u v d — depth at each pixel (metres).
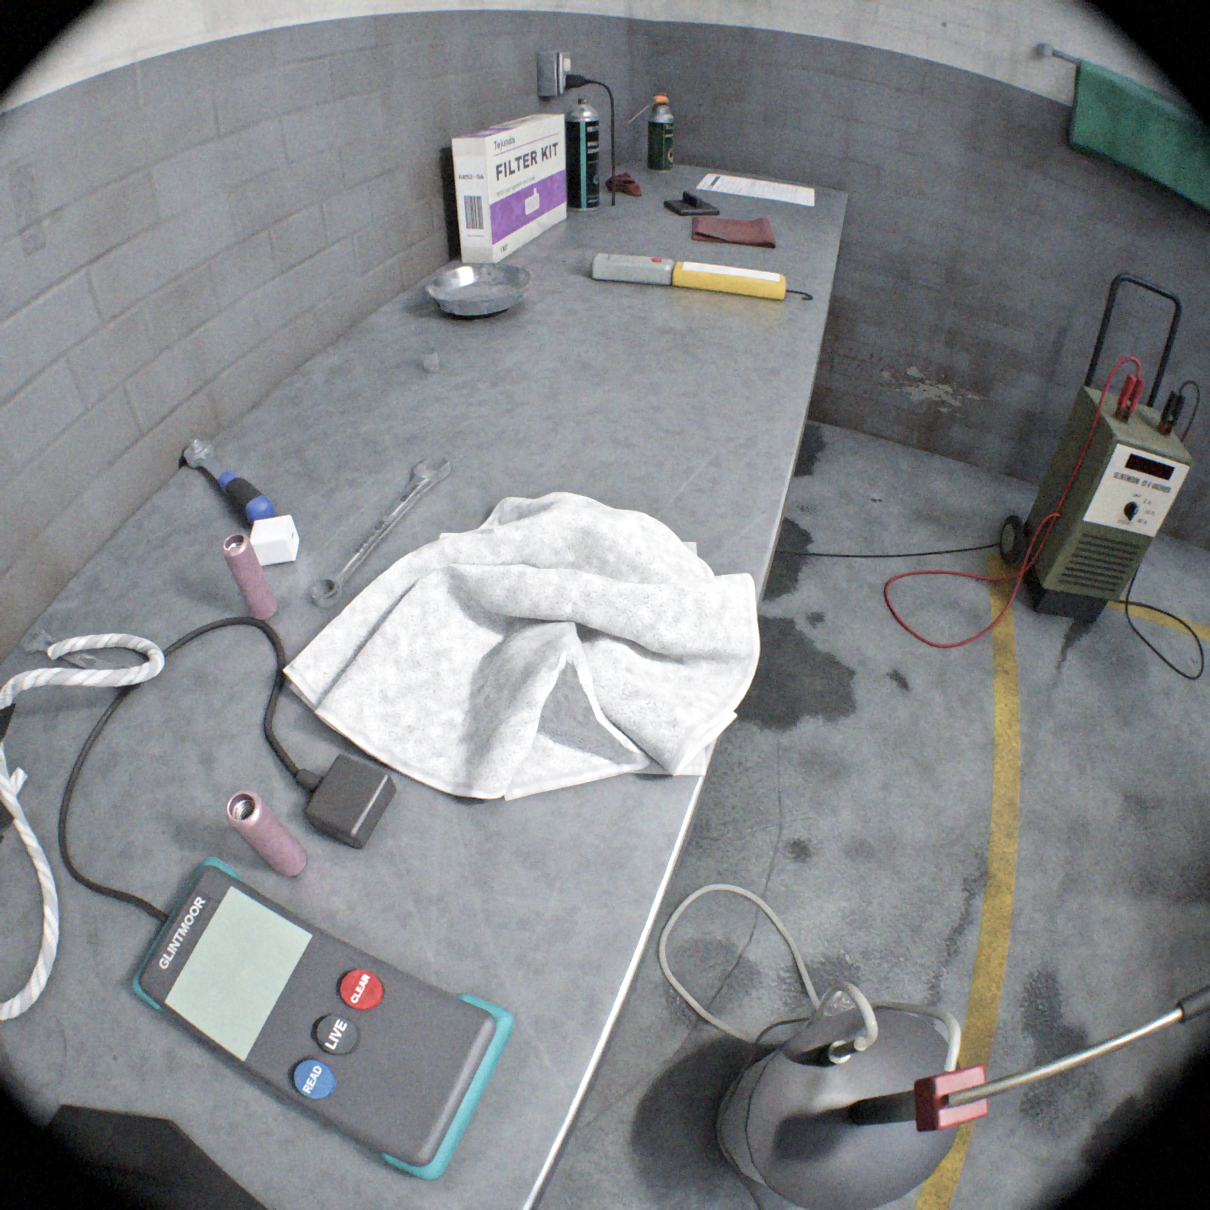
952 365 1.967
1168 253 1.329
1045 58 1.129
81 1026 0.266
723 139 1.741
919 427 2.173
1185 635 1.604
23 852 0.342
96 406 0.528
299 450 0.661
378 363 0.786
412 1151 0.233
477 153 0.883
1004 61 1.202
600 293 0.918
